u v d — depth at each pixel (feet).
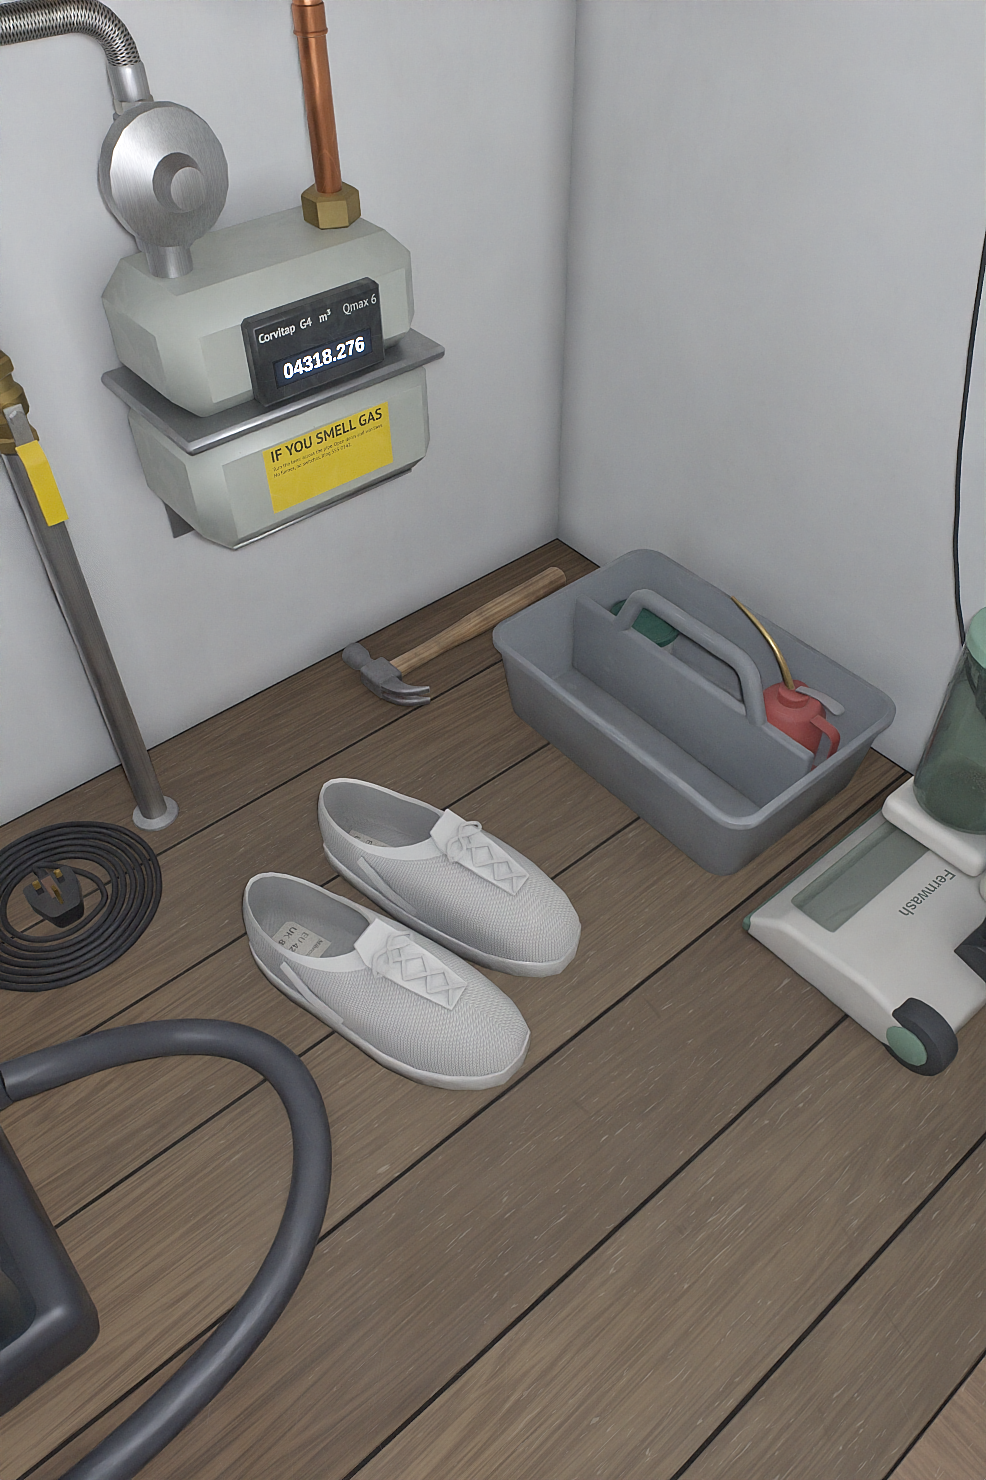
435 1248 2.780
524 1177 2.904
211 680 4.057
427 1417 2.518
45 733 3.697
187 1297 2.707
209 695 4.093
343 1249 2.781
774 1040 3.175
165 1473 2.447
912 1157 2.929
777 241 3.285
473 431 4.220
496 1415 2.519
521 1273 2.735
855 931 3.196
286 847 3.709
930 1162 2.918
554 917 3.234
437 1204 2.858
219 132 2.950
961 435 2.863
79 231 2.858
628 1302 2.685
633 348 3.985
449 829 3.275
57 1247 2.585
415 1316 2.668
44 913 3.430
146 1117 3.038
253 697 4.235
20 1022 3.253
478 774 3.933
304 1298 2.701
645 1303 2.683
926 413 3.166
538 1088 3.081
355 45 3.060
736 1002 3.265
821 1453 2.456
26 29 2.239
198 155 2.499
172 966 3.383
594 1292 2.703
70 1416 2.529
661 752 3.977
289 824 3.781
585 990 3.301
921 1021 2.967
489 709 4.170
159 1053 3.045
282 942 3.329
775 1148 2.952
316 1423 2.512
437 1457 2.463
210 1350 2.529
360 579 4.272
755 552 3.992
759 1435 2.483
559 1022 3.226
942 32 2.638
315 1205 2.770
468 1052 2.955
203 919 3.505
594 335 4.115
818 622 3.910
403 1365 2.593
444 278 3.717
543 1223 2.820
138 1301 2.702
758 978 3.321
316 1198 2.781
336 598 4.244
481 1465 2.451
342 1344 2.627
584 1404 2.532
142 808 3.732
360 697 4.227
